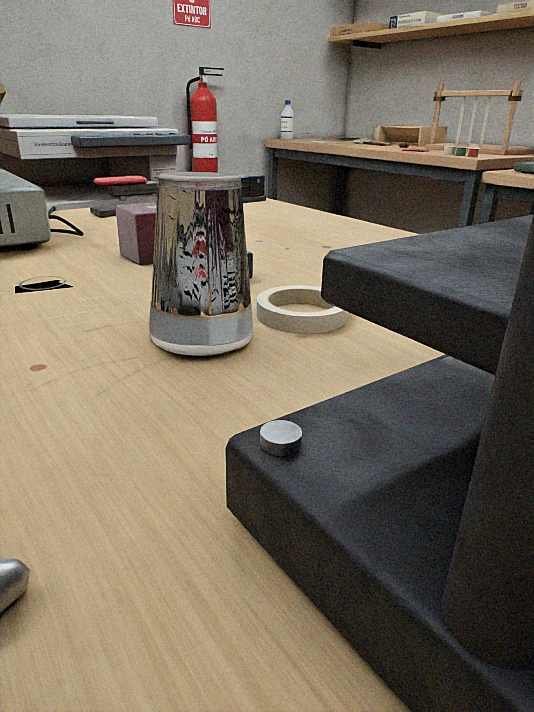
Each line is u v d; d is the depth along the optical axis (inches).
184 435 13.39
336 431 10.20
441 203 109.96
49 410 14.38
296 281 25.52
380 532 7.78
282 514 8.78
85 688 7.54
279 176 121.14
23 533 10.24
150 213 26.79
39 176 85.83
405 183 116.33
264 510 9.30
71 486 11.53
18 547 9.92
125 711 7.26
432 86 105.24
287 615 8.68
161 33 94.74
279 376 16.43
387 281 7.95
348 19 116.69
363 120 121.89
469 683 6.04
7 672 7.73
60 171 87.43
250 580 9.31
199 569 9.51
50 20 84.17
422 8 103.00
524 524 5.10
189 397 15.15
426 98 106.99
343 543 7.71
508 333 4.94
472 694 6.04
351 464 9.26
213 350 17.02
